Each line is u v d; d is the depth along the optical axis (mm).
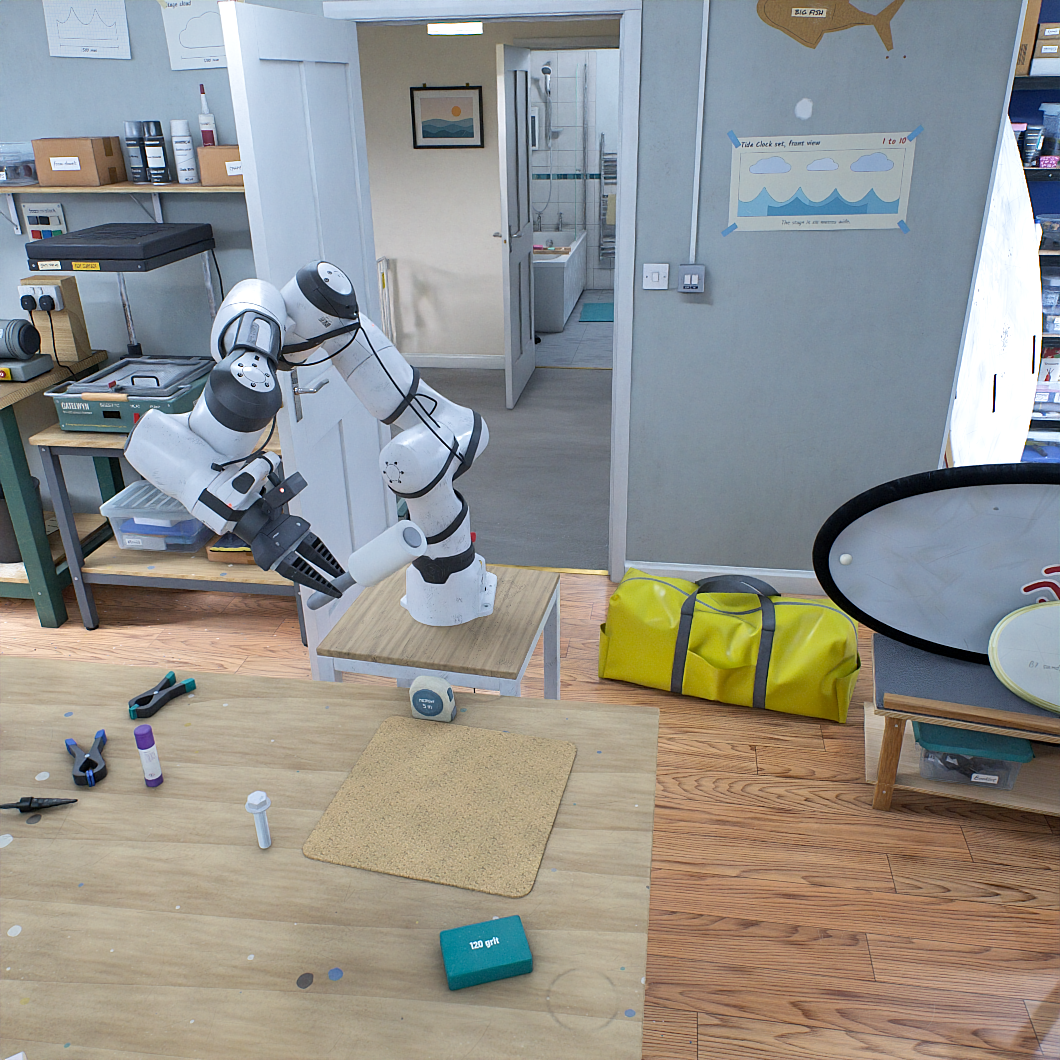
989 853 2400
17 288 3617
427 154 6044
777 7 2825
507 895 1205
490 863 1254
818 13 2814
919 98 2869
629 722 1529
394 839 1297
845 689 2851
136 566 3374
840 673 2864
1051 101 4354
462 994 1078
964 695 2446
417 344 6599
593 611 3533
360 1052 1015
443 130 5956
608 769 1426
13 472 3223
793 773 2690
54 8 3156
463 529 1739
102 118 3288
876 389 3262
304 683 1646
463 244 6252
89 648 3362
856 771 2693
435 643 1729
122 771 1442
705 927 2207
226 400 1228
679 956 2135
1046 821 2499
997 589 2469
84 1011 1067
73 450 3160
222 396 1228
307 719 1552
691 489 3529
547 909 1186
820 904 2262
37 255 2934
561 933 1152
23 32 3207
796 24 2836
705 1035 1957
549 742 1482
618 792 1379
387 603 1866
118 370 3348
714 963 2116
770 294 3184
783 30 2848
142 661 3280
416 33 5752
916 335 3165
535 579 1945
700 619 2909
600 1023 1041
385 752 1467
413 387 1665
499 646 1716
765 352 3269
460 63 5785
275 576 3286
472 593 1789
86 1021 1055
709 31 2882
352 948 1138
